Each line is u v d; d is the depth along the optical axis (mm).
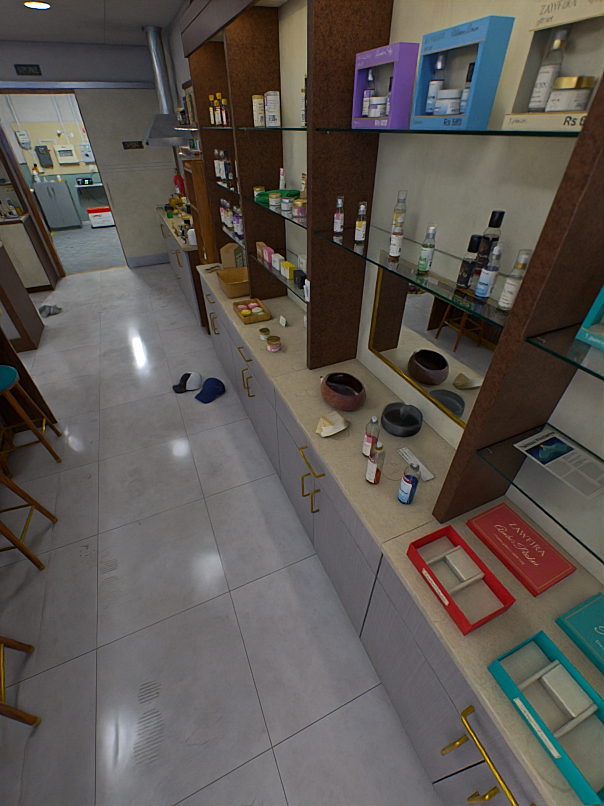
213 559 1846
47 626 1614
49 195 7286
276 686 1426
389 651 1186
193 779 1229
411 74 913
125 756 1277
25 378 2442
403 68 898
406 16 979
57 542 1939
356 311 1584
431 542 976
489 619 812
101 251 6405
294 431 1551
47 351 3590
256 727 1331
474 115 748
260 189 1871
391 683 1251
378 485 1142
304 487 1645
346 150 1180
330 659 1494
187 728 1332
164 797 1197
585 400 811
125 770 1249
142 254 5577
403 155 1121
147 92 4543
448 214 1023
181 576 1780
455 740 915
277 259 1837
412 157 1090
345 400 1384
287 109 1730
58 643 1560
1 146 4345
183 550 1888
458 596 865
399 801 1180
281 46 1627
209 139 2454
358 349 1707
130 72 4420
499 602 853
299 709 1369
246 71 1647
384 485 1141
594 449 821
